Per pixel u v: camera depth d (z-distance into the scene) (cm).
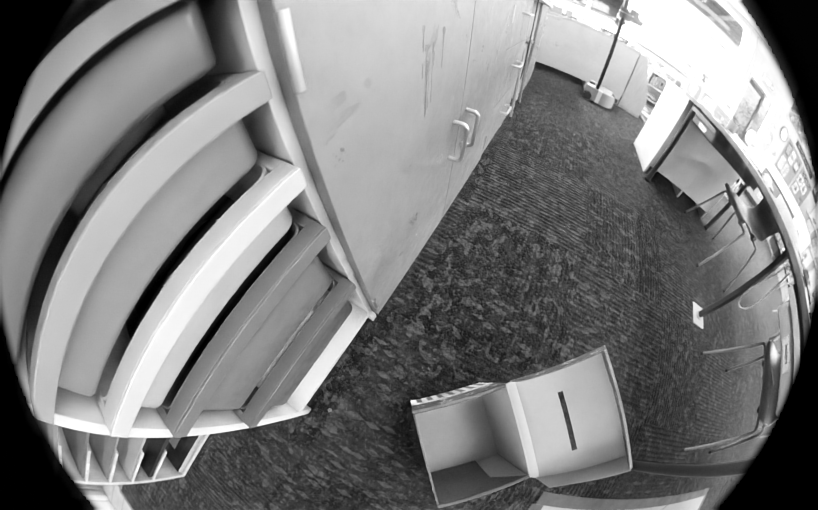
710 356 44.4
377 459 46.1
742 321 44.9
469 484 32.7
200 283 13.4
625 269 74.1
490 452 46.0
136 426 8.2
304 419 51.2
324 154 19.5
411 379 58.6
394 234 44.8
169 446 31.7
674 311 61.4
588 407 27.9
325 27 12.1
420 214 53.9
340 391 56.4
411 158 35.9
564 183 99.0
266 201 16.7
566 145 117.2
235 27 8.9
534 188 96.3
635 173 109.2
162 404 13.4
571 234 83.3
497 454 44.8
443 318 67.8
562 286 71.9
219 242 14.4
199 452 38.5
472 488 30.6
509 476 30.9
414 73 24.7
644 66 121.4
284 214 22.3
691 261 73.8
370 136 24.1
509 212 88.8
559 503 32.3
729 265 68.9
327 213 26.7
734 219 95.4
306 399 47.5
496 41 44.1
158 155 7.8
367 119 22.2
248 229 16.1
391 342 64.2
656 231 84.5
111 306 7.8
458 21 25.7
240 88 10.3
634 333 59.9
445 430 50.4
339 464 44.7
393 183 34.5
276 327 28.3
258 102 12.0
